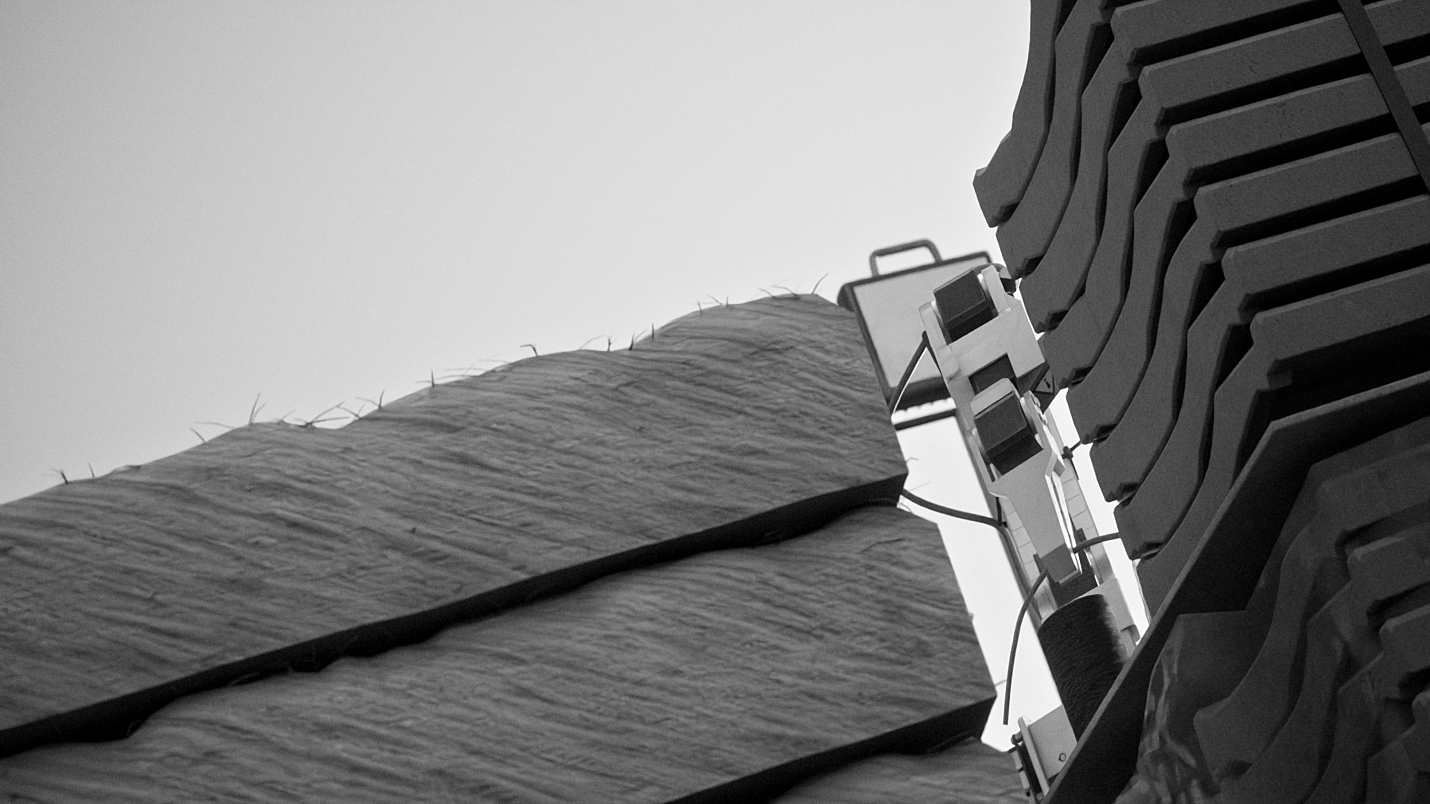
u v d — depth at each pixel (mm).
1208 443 1160
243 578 951
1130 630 1501
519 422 1002
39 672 923
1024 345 1435
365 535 969
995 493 1404
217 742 917
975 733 1007
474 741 936
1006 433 1402
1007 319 1444
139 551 950
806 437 1021
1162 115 1136
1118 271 1202
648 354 1036
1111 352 1226
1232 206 1114
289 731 924
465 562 973
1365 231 1121
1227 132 1132
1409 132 1151
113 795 904
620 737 948
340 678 942
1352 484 1061
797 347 1041
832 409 1031
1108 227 1203
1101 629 1321
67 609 935
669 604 975
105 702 924
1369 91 1158
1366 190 1132
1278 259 1105
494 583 970
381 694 939
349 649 964
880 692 975
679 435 1014
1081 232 1230
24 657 924
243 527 961
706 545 1009
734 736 954
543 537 981
